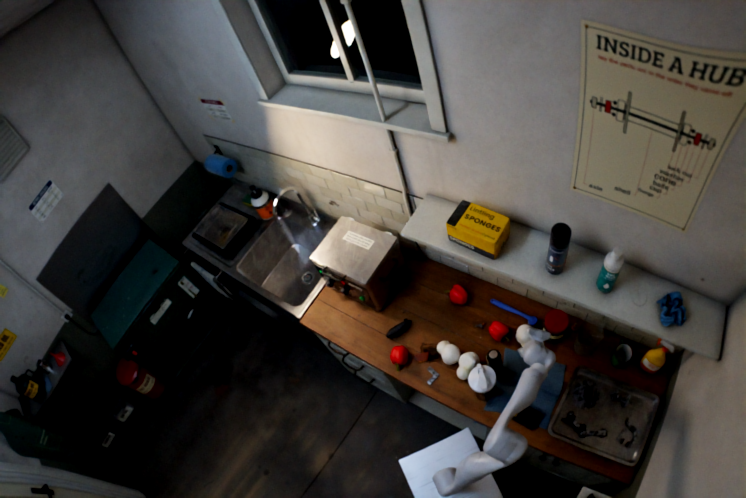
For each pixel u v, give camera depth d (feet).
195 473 8.284
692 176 2.480
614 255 3.310
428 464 5.061
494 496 4.486
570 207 3.842
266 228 8.128
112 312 8.147
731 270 2.744
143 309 8.010
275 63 5.454
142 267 8.712
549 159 3.556
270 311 9.753
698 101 2.020
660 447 3.316
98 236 8.295
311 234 7.932
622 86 2.440
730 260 2.685
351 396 8.602
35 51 5.534
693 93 2.009
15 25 4.627
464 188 4.715
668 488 2.680
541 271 4.138
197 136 8.532
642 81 2.271
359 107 4.828
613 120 2.737
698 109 2.060
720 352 2.859
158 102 8.328
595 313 4.868
